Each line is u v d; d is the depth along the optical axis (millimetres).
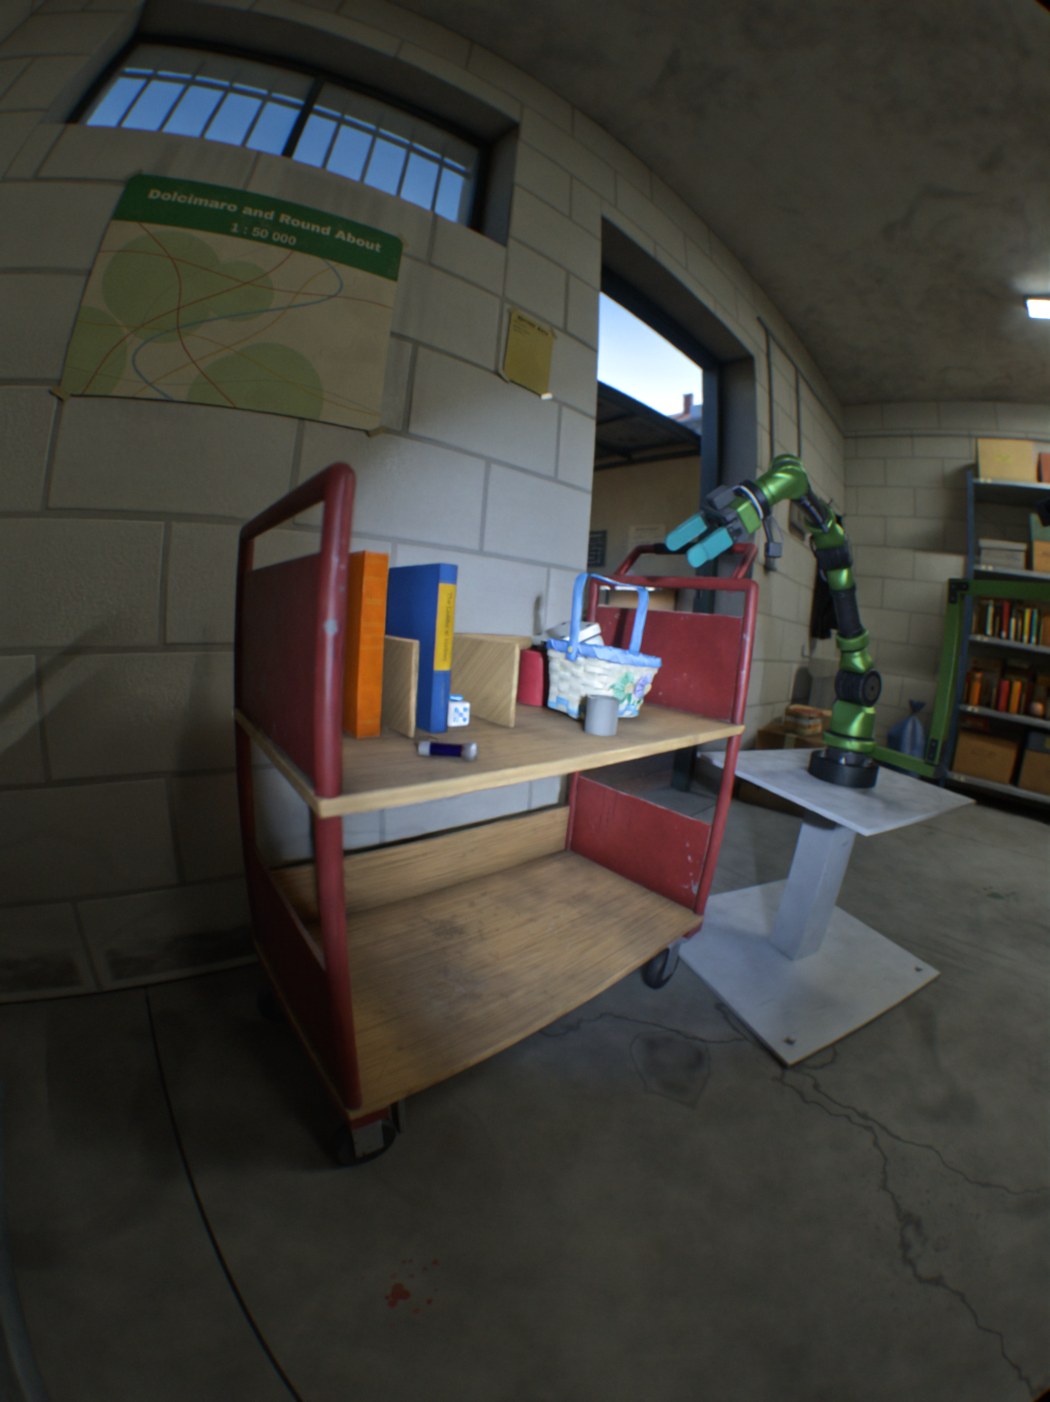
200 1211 373
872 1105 562
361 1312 290
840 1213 375
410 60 644
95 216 445
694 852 969
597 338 1245
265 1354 198
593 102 959
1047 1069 449
